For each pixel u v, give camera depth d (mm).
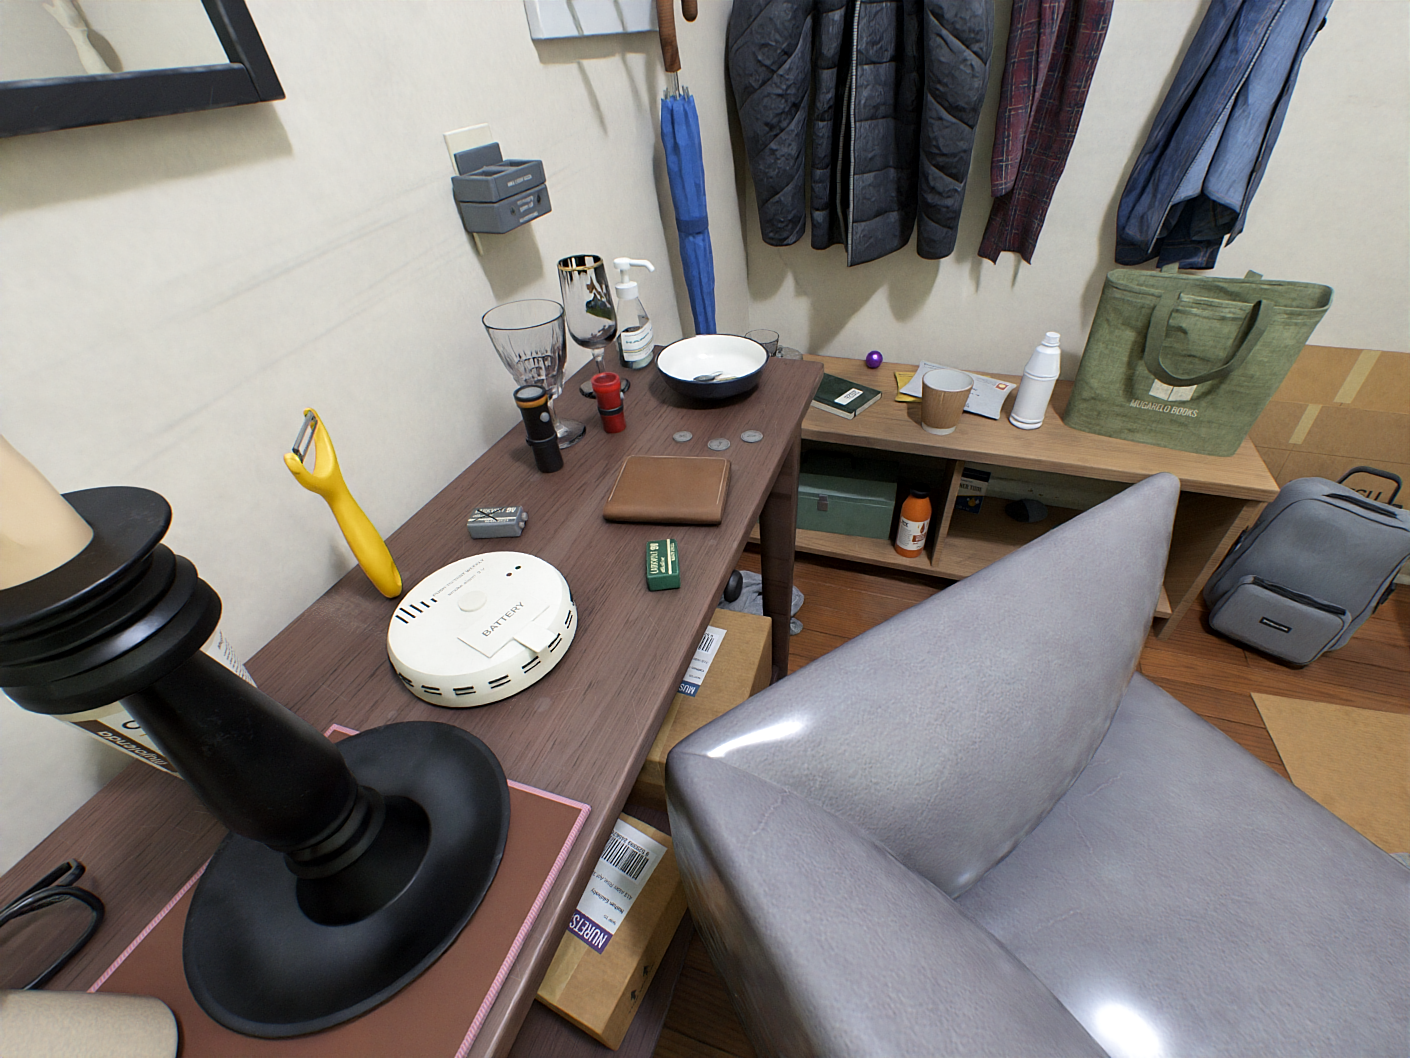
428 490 658
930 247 1276
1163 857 610
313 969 298
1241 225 1127
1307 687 1324
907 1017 344
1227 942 548
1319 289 1053
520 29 666
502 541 550
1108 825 645
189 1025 285
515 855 338
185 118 398
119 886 337
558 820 352
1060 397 1398
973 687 530
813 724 489
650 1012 769
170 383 416
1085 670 581
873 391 1415
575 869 336
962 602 572
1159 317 1062
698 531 552
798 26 1096
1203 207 1129
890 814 493
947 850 517
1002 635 560
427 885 326
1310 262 1216
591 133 824
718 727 483
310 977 295
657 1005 774
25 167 334
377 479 593
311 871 297
